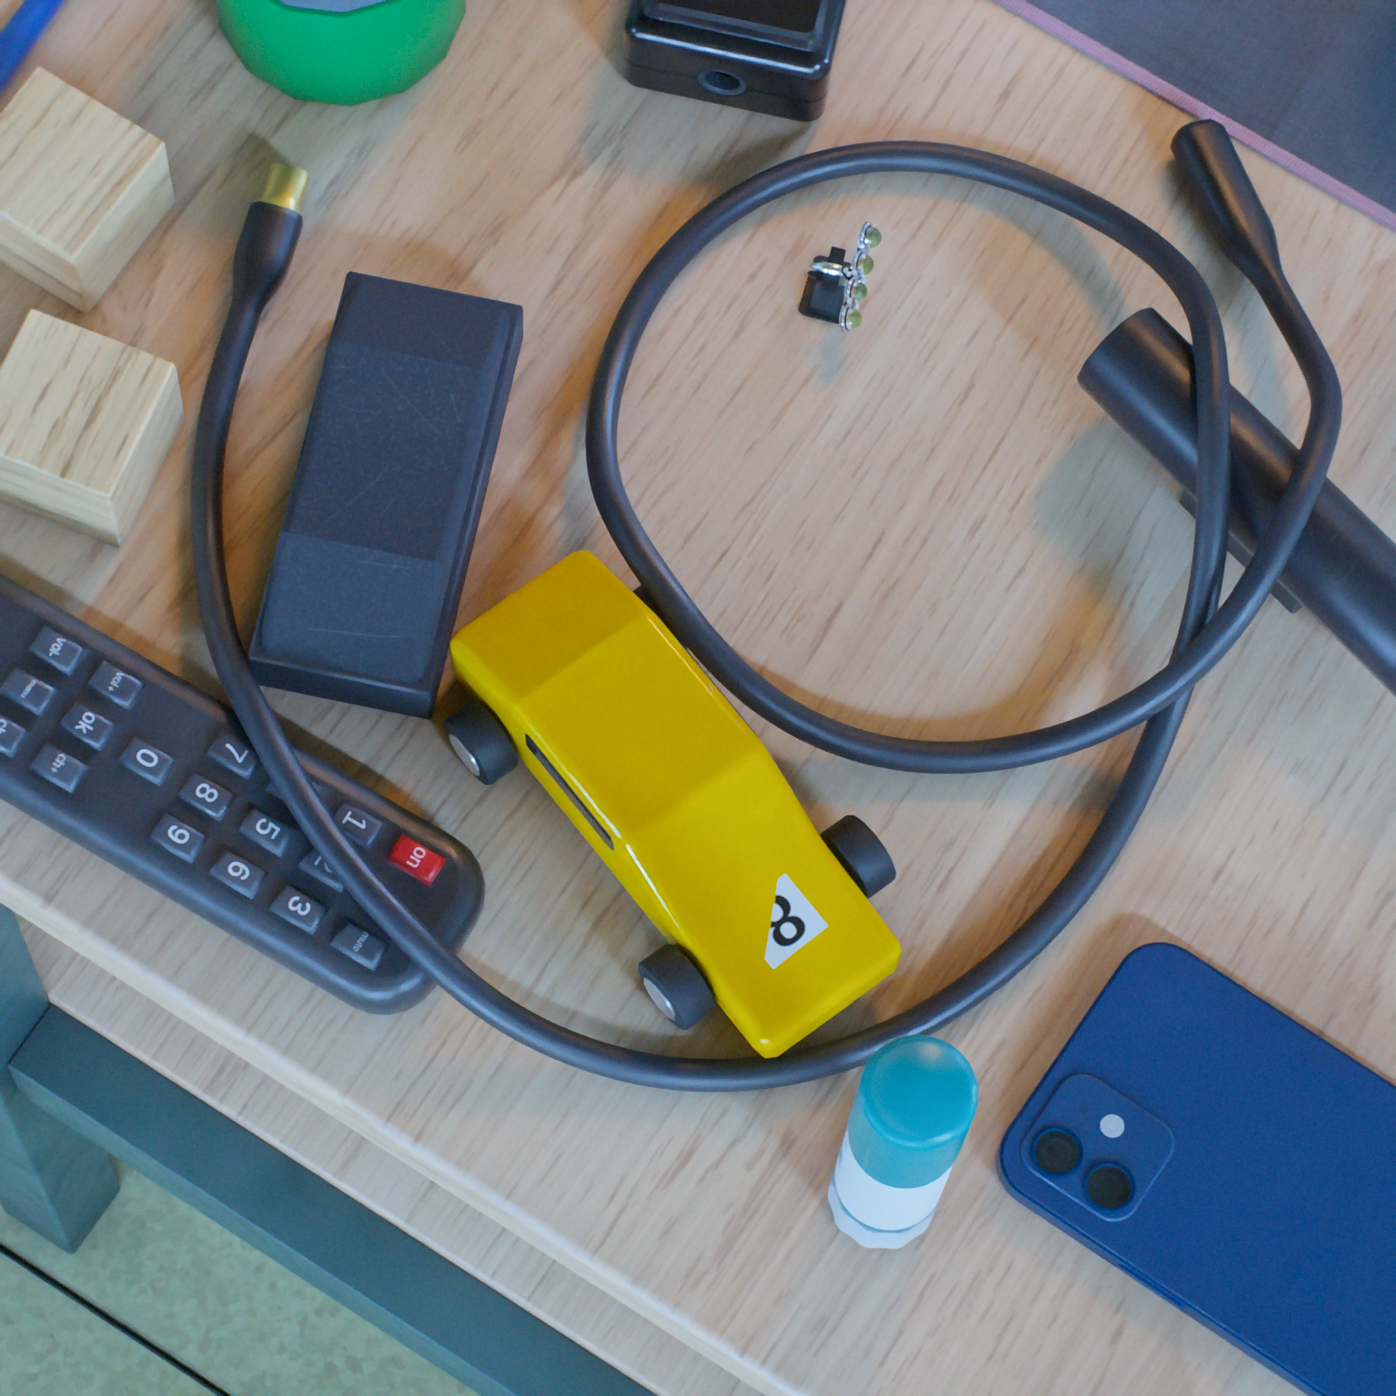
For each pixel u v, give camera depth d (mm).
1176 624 999
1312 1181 945
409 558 961
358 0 997
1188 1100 950
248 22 1015
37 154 996
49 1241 1686
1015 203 1037
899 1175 876
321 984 950
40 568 993
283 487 1003
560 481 1006
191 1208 1693
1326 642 999
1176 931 972
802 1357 934
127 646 987
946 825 979
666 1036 959
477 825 975
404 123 1038
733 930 944
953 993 957
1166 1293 936
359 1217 1414
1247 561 1000
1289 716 992
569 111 1041
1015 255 1032
